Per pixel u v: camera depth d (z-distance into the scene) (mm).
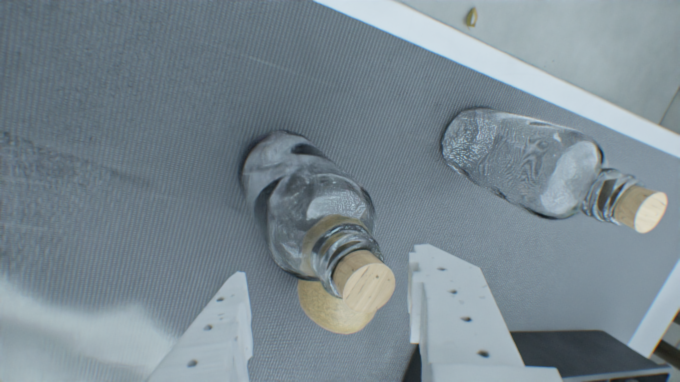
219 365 75
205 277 202
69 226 171
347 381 267
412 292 98
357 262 108
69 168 163
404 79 203
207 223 193
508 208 263
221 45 167
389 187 223
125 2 150
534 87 238
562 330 339
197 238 194
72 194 167
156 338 205
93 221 174
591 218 299
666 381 318
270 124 186
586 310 342
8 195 159
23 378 188
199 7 159
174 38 160
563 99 250
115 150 167
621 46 1335
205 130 177
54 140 158
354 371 266
